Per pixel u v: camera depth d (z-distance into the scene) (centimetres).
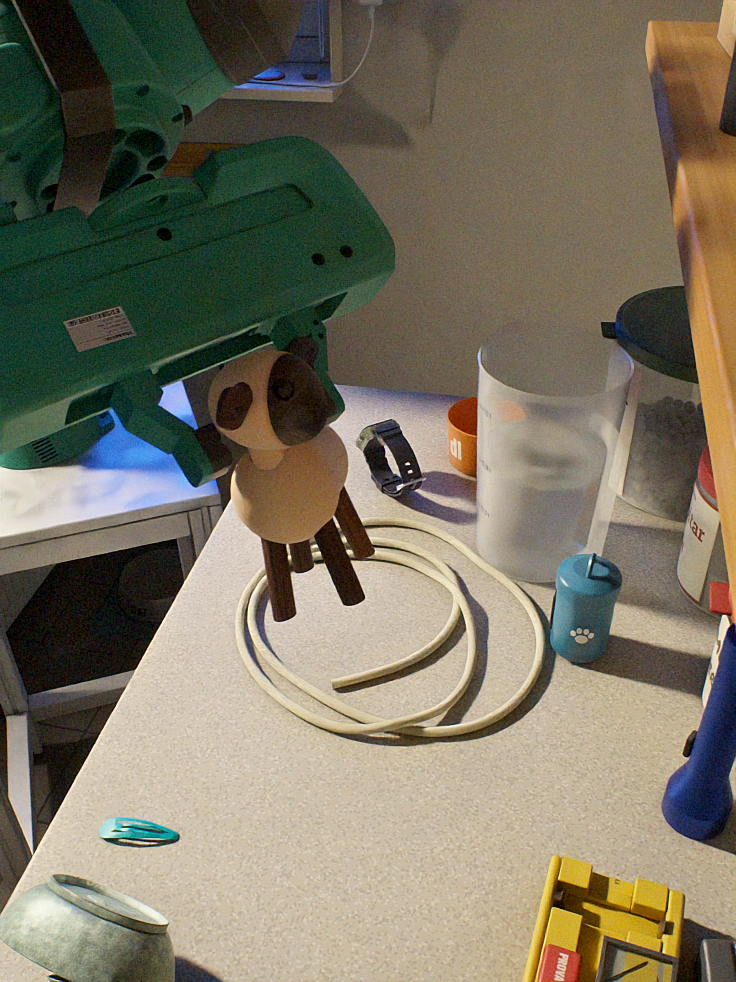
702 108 48.2
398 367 179.2
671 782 54.9
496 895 51.9
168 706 63.6
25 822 142.9
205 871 53.4
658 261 156.2
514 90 145.2
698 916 50.6
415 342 175.3
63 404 33.5
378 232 41.2
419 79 147.3
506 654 67.0
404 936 50.1
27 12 34.3
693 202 36.3
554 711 62.7
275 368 33.9
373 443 82.6
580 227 155.7
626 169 148.6
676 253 154.8
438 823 55.8
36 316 33.5
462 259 163.6
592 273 160.0
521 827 55.5
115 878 53.1
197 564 75.8
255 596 71.5
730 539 21.6
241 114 156.8
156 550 208.8
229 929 50.6
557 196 153.5
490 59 143.3
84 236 35.5
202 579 74.2
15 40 35.0
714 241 32.9
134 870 53.5
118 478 108.1
